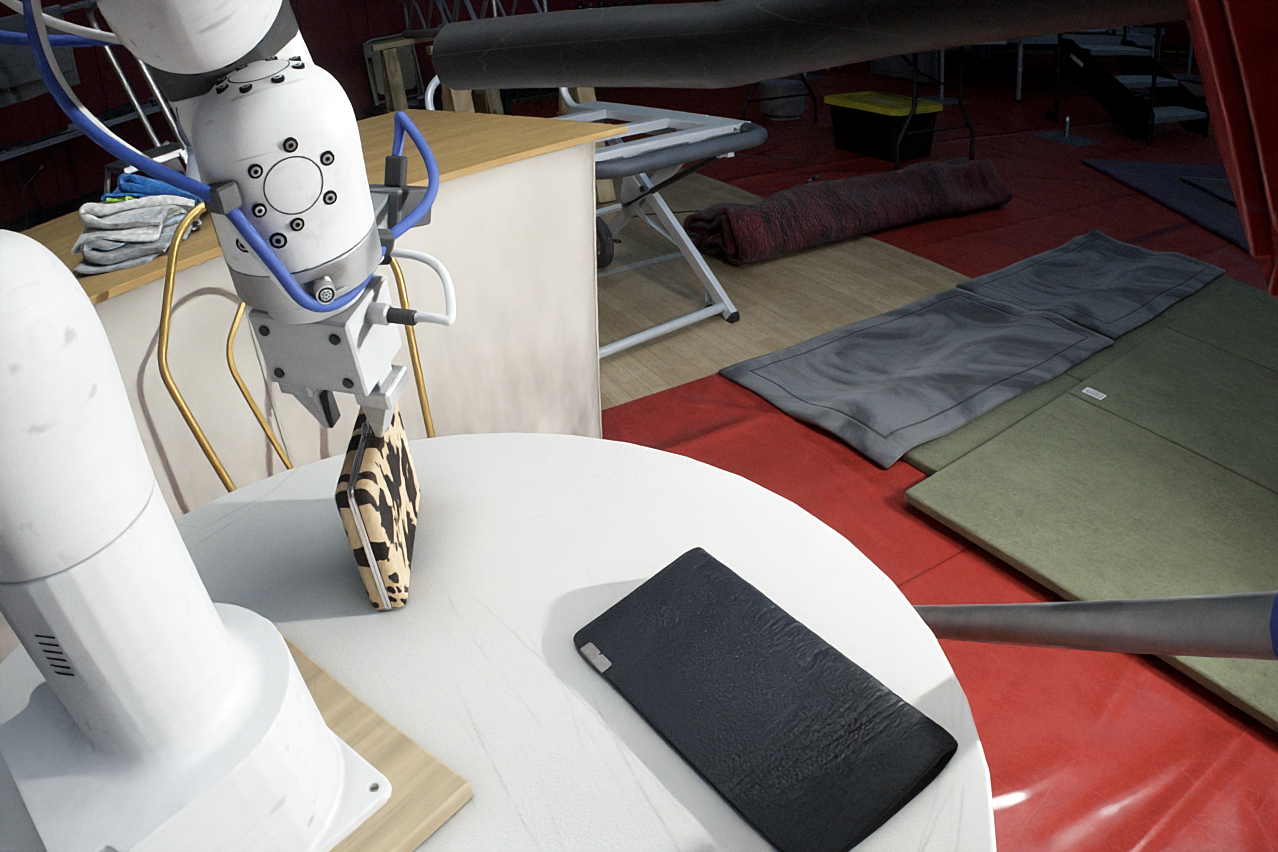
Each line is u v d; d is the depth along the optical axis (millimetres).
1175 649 295
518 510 552
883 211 3131
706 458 1885
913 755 333
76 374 216
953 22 155
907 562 1514
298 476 610
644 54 200
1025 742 1119
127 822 245
